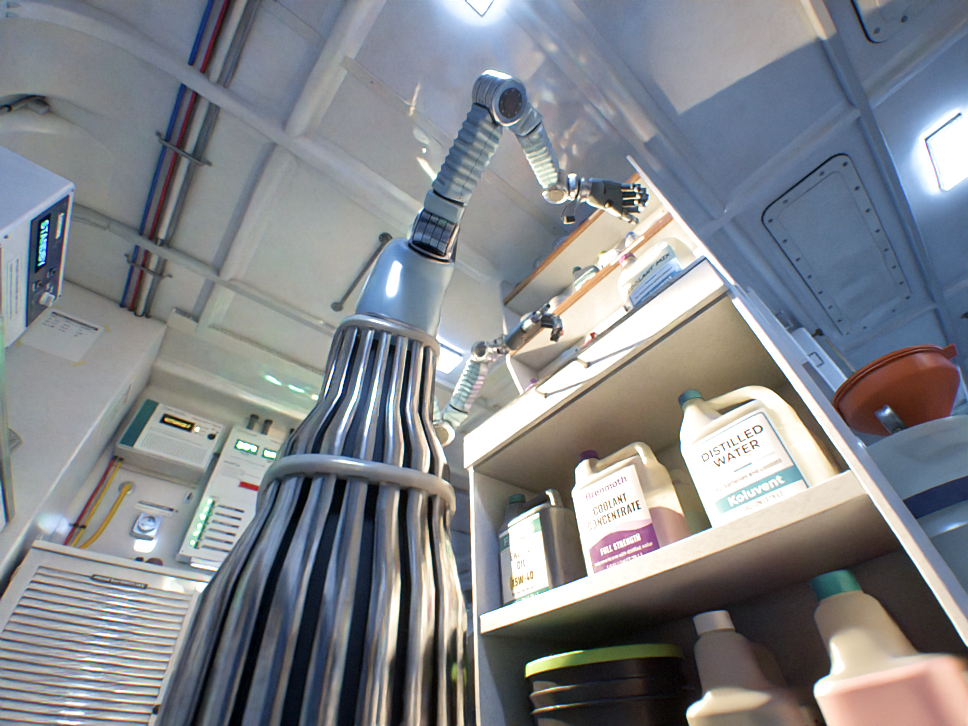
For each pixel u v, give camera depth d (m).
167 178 1.532
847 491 0.478
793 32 1.338
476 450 1.092
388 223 1.763
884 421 0.825
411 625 0.437
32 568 1.284
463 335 2.248
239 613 0.403
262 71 1.336
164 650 1.402
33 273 1.000
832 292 2.162
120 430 2.134
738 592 0.742
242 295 1.917
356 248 1.836
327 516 0.501
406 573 0.486
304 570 0.429
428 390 0.766
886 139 1.610
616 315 1.444
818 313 2.296
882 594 0.642
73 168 1.465
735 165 1.668
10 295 0.950
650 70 1.411
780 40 1.355
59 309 1.737
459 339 2.267
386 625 0.419
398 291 0.880
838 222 1.858
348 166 1.575
